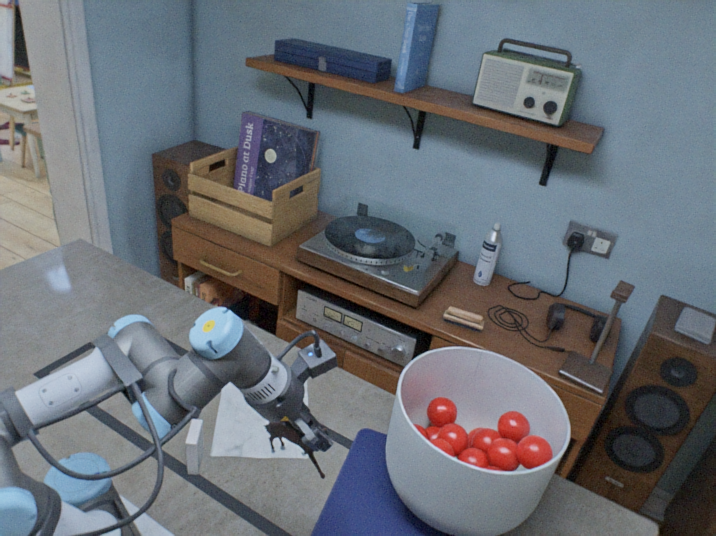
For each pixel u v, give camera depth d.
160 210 2.110
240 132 1.977
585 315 1.673
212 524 0.949
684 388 1.383
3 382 1.168
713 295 1.552
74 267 1.588
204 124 2.251
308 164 1.887
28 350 1.264
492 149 1.701
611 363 1.473
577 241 1.653
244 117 1.953
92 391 0.648
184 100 2.180
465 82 1.657
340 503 1.016
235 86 2.092
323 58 1.659
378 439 1.164
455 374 1.098
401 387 0.997
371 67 1.611
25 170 3.826
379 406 1.255
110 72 1.833
